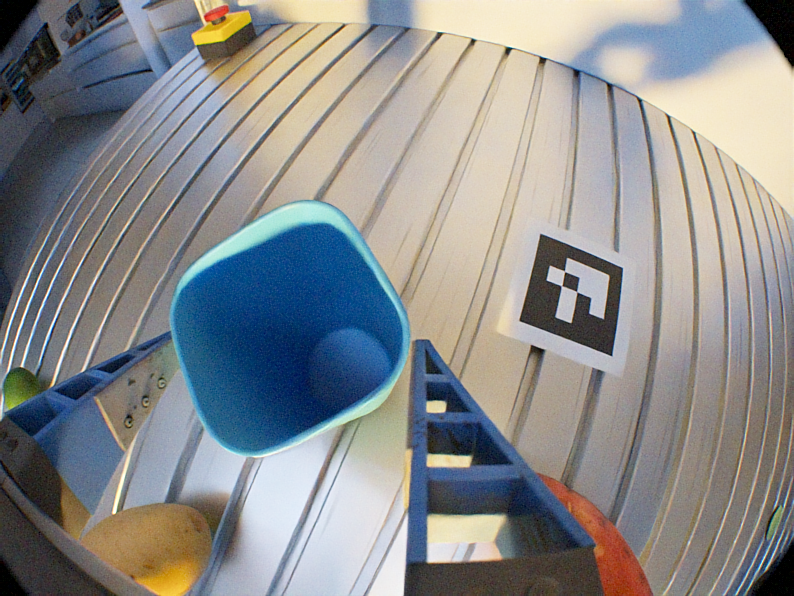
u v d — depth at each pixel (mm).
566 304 225
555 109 303
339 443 212
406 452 56
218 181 285
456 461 67
